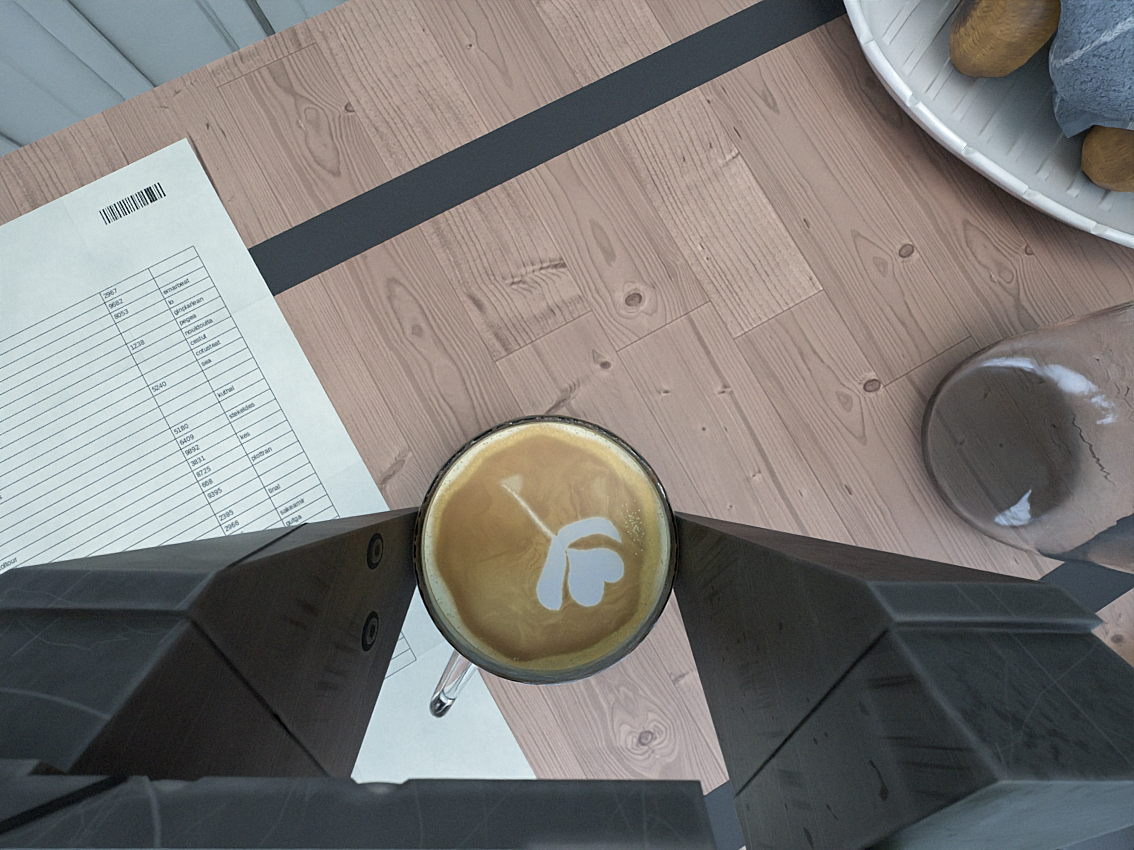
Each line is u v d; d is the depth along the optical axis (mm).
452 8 235
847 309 228
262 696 56
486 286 221
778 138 235
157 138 222
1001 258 233
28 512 202
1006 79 235
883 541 217
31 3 329
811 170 234
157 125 222
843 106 238
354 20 232
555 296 222
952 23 219
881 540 217
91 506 204
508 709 203
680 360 222
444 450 213
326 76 228
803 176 233
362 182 224
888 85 217
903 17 234
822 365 224
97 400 208
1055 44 197
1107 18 175
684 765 204
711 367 222
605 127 231
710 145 233
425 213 223
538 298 222
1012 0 193
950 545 218
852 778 51
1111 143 206
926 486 220
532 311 221
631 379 220
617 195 228
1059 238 236
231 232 218
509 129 229
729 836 202
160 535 204
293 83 227
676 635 209
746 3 242
